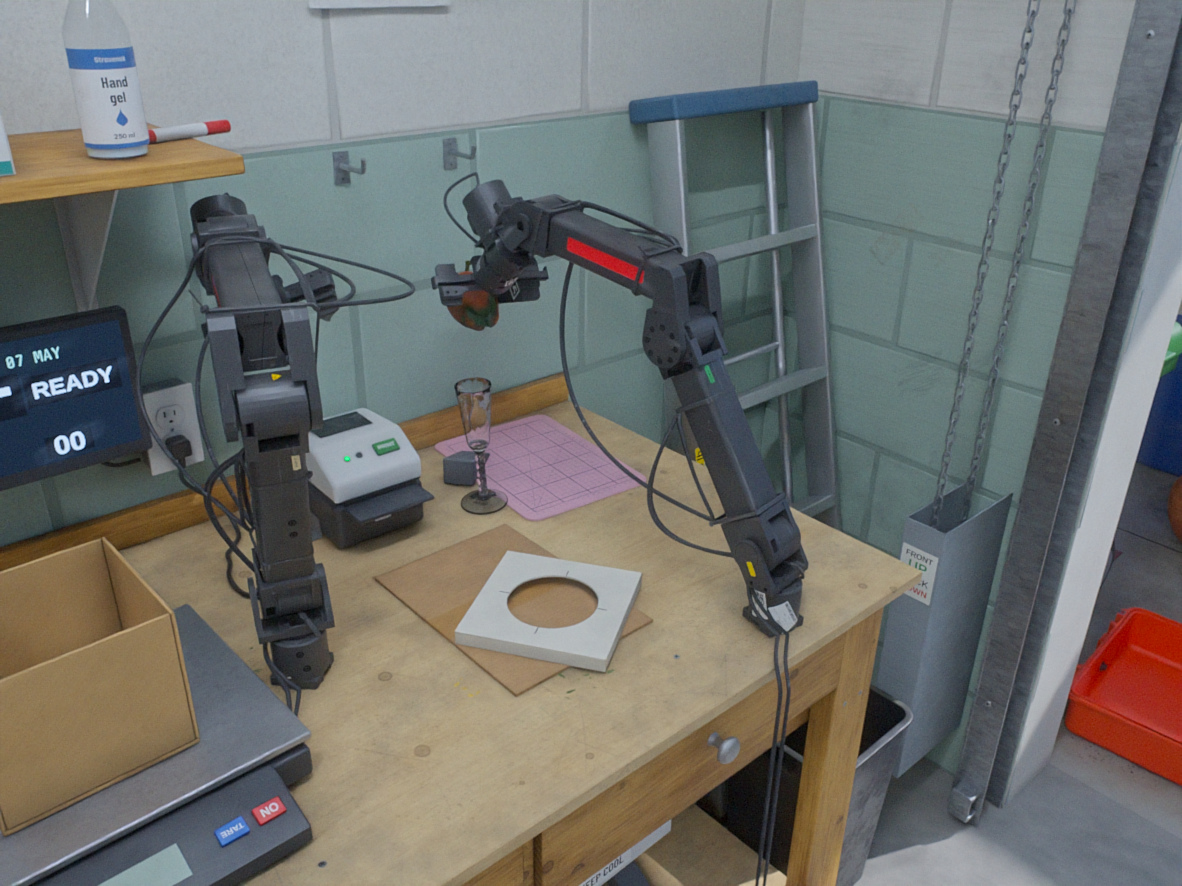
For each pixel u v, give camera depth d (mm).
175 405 1302
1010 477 1861
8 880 803
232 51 1241
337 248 1429
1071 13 1466
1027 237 1711
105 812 867
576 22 1571
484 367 1686
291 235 1376
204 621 1116
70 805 873
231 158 1015
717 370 1163
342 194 1406
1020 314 1757
